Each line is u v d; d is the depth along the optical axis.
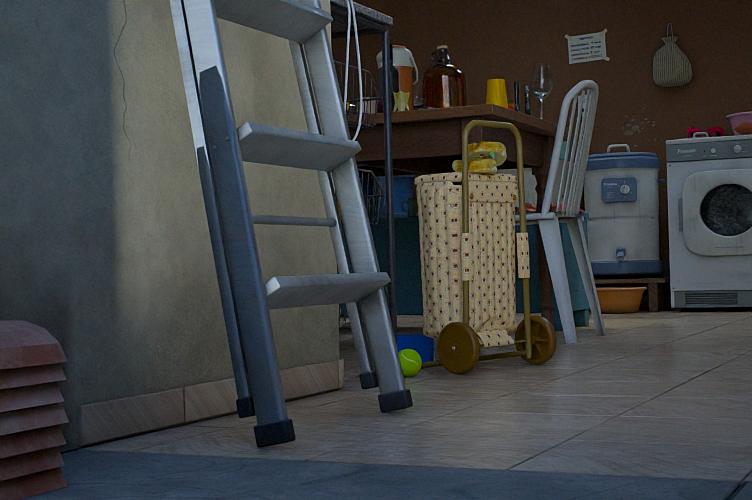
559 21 6.968
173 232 2.171
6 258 1.788
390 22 3.063
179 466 1.725
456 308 3.095
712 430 1.939
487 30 7.148
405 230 5.038
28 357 1.532
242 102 2.395
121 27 2.052
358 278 2.145
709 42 6.620
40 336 1.582
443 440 1.908
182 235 2.196
